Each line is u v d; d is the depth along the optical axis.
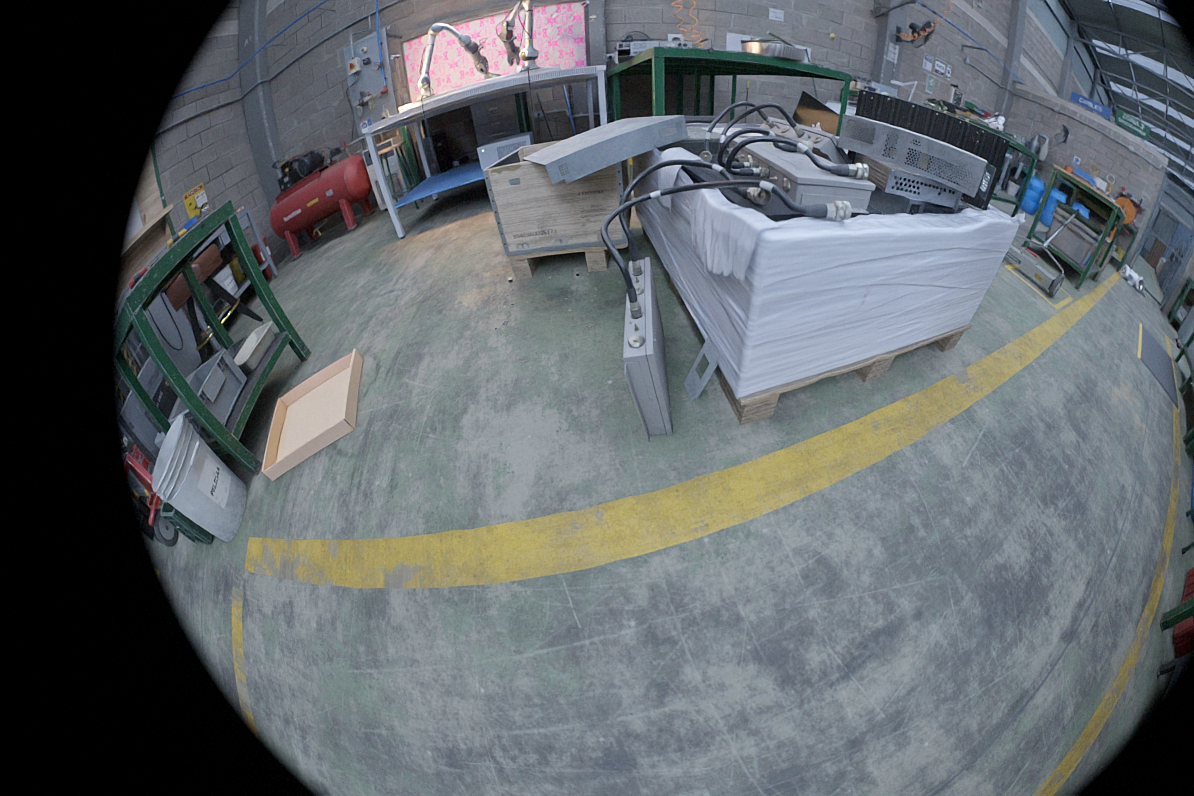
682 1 2.297
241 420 0.405
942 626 0.391
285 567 0.299
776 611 0.461
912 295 0.643
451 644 0.354
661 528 0.573
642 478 0.648
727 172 0.580
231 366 0.412
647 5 2.250
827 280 0.520
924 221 0.545
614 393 0.805
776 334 0.568
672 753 0.275
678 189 0.614
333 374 0.771
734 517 0.592
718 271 0.567
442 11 1.514
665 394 0.686
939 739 0.218
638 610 0.461
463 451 0.656
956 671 0.315
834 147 0.708
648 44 1.409
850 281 0.539
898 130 0.562
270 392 0.672
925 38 2.479
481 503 0.573
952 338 0.900
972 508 0.561
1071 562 0.387
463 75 1.675
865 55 3.114
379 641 0.302
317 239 2.104
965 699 0.263
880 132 0.596
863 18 2.697
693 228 0.648
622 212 0.655
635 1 2.185
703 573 0.514
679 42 1.429
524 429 0.715
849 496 0.616
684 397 0.802
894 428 0.735
